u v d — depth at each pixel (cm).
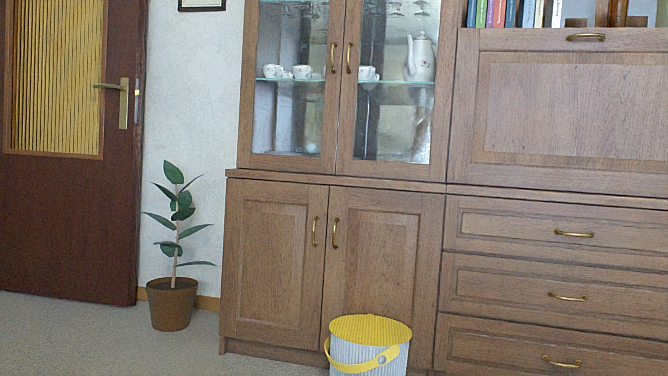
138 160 214.2
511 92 152.0
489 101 153.7
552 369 145.2
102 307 216.9
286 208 163.6
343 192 158.0
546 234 143.9
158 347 176.9
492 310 148.5
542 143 150.5
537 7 161.5
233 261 168.5
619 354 140.8
